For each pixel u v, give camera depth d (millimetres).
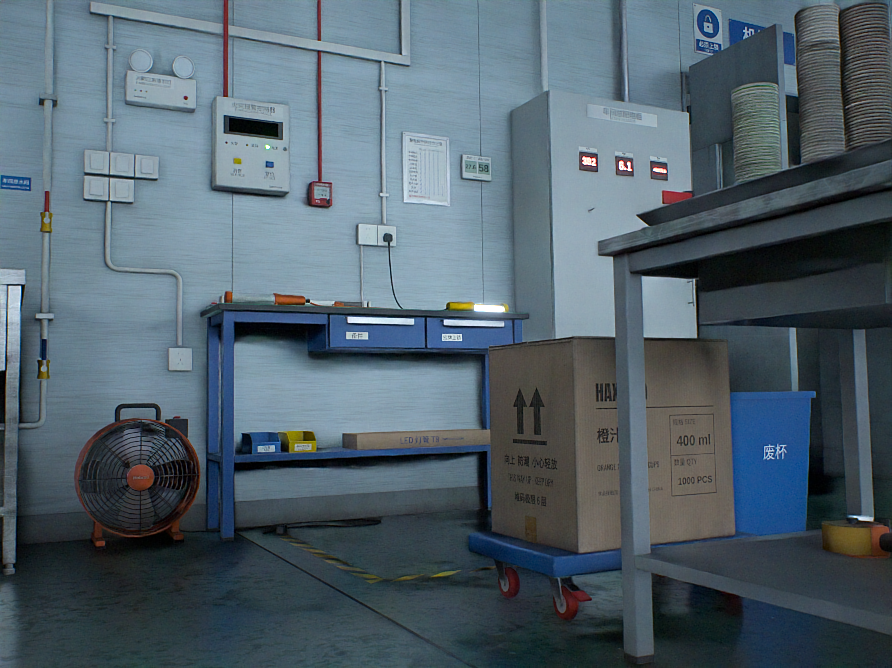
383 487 3769
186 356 3411
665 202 1703
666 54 4651
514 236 4143
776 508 2584
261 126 3553
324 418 3675
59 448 3220
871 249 1411
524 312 4049
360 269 3794
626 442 1673
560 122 3913
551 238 3863
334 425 3692
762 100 1701
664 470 2071
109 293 3335
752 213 1373
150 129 3445
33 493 3171
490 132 4134
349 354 3744
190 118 3517
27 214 3229
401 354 3851
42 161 3264
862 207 1228
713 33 4807
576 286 3888
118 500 3296
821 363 5275
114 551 2961
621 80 4445
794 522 2615
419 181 3946
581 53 4403
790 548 1687
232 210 3568
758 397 2542
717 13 4831
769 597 1353
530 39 4273
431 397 3900
